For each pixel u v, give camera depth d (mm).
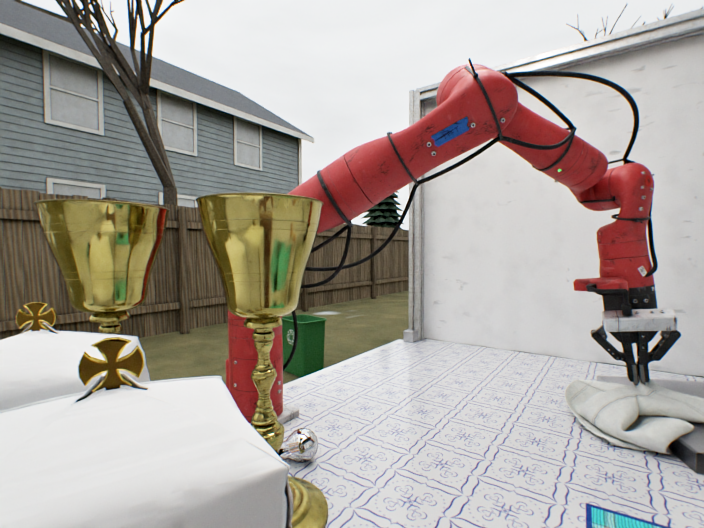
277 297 378
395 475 498
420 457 542
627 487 472
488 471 507
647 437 541
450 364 993
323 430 625
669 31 870
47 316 282
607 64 977
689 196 892
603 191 631
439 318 1266
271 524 138
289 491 146
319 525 397
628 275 616
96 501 114
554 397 765
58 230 389
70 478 118
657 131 921
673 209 908
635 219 604
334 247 7891
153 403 152
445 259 1247
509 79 516
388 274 9712
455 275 1227
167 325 5035
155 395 162
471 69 506
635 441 549
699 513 424
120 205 400
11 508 107
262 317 383
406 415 682
